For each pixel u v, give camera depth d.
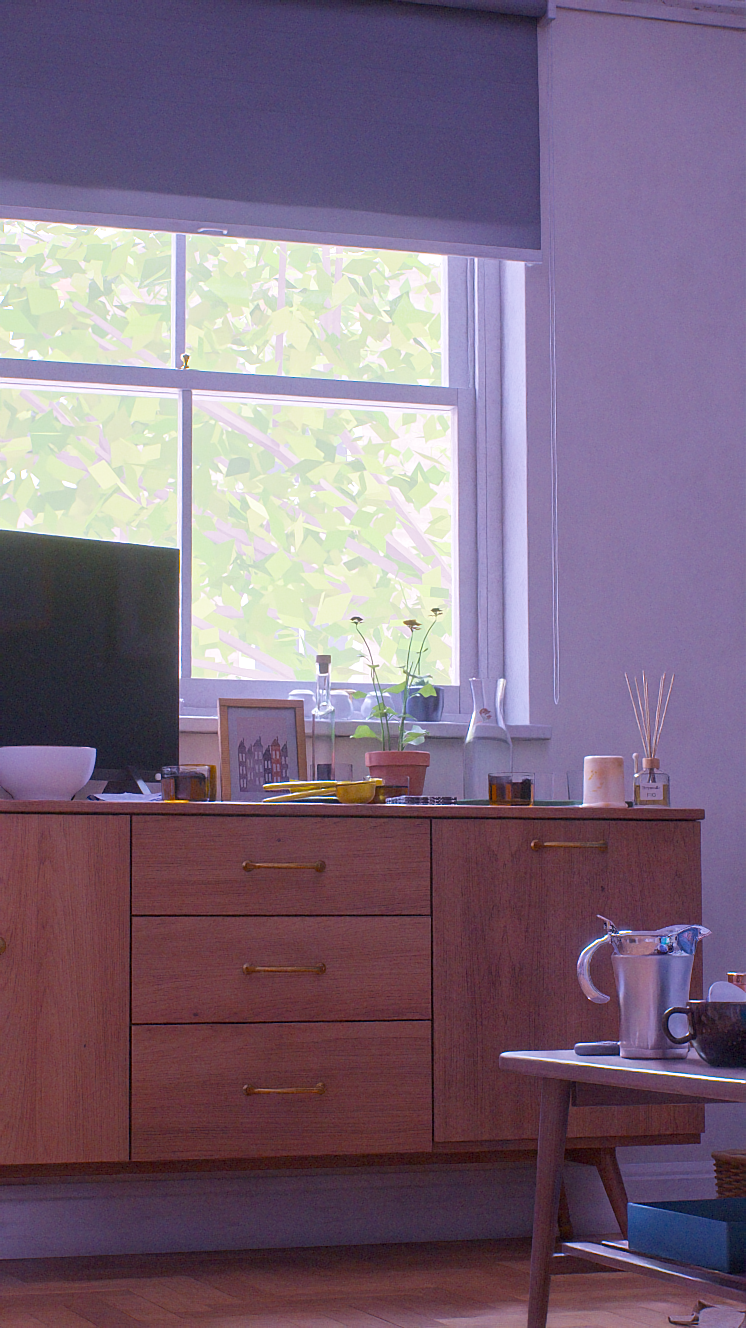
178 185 5.101
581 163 5.400
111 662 4.808
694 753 5.356
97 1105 4.449
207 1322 4.019
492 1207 5.114
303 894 4.599
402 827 4.669
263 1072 4.546
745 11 5.533
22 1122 4.406
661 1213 3.393
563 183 5.382
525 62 5.367
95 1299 4.272
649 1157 5.242
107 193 5.054
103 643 4.800
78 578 4.776
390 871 4.654
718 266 5.478
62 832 4.474
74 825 4.482
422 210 5.259
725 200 5.498
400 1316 4.075
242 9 5.183
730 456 5.445
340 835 4.631
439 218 5.269
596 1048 3.475
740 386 5.468
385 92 5.261
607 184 5.414
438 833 4.689
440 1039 4.654
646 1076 3.122
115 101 5.077
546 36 5.402
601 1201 5.187
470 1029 4.674
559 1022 4.729
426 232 5.258
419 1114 4.629
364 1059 4.606
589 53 5.429
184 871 4.535
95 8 5.087
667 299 5.433
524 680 5.275
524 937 4.723
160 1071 4.489
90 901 4.478
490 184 5.312
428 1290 4.371
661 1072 3.090
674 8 5.488
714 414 5.442
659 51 5.482
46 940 4.448
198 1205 4.930
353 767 5.121
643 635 5.344
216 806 4.558
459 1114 4.652
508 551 5.374
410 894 4.662
